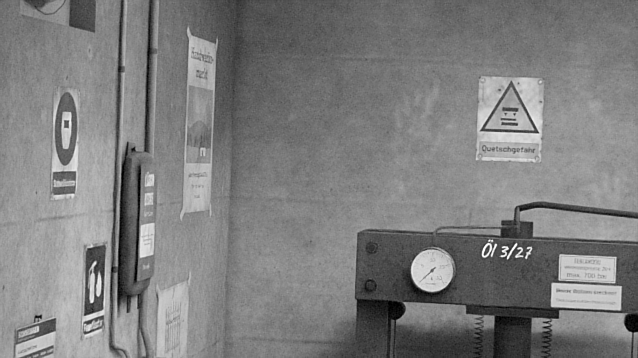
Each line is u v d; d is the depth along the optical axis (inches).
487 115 165.29
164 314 143.48
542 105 164.44
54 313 112.57
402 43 166.53
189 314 153.29
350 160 167.55
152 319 139.54
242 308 169.52
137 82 131.57
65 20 118.57
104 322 124.70
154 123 134.48
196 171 153.52
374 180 167.21
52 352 112.02
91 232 120.55
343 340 167.99
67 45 112.99
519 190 165.01
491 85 165.18
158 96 138.44
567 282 147.29
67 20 119.04
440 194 166.22
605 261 146.73
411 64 166.43
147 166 128.80
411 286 149.42
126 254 126.67
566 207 147.87
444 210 166.19
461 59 165.66
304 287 168.50
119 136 125.74
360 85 167.26
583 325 164.28
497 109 165.13
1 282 101.71
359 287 150.15
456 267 148.77
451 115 165.91
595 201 163.89
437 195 166.27
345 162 167.63
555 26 164.18
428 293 149.20
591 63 163.71
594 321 164.11
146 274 130.03
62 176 112.86
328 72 167.73
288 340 168.85
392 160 166.90
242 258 169.43
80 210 117.60
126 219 126.57
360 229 167.52
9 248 102.92
